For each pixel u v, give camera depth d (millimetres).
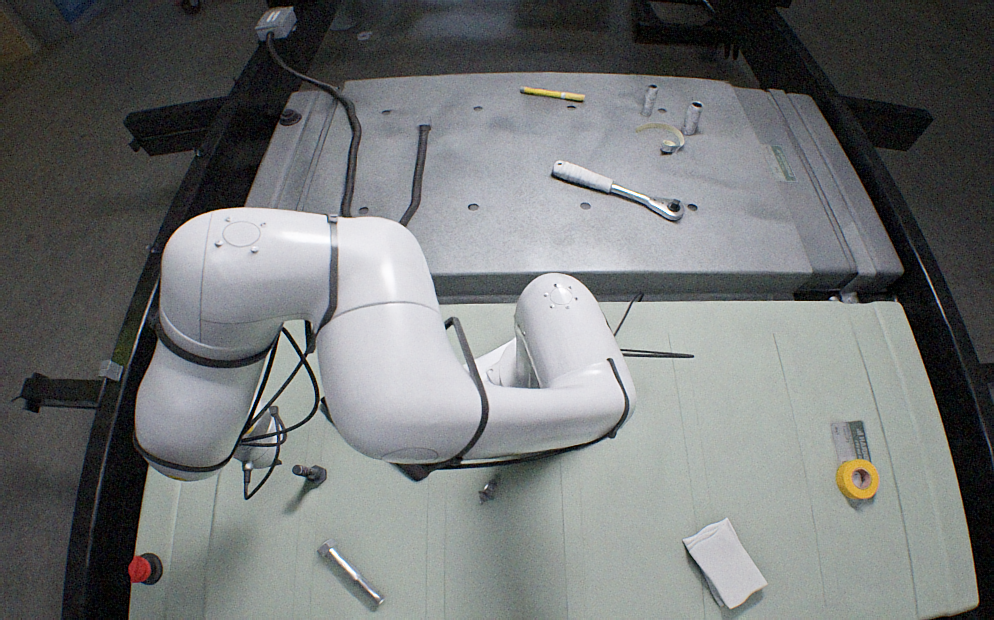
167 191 1626
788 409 678
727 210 844
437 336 272
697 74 1938
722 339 731
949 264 1494
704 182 875
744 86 1912
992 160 1797
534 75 1028
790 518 605
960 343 702
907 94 1986
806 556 579
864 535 588
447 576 575
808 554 580
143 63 2100
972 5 2803
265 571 569
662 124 934
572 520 609
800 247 809
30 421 1202
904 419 671
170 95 1927
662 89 1012
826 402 682
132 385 682
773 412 676
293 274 245
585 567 582
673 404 683
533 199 849
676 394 690
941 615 531
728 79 1931
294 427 387
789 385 695
